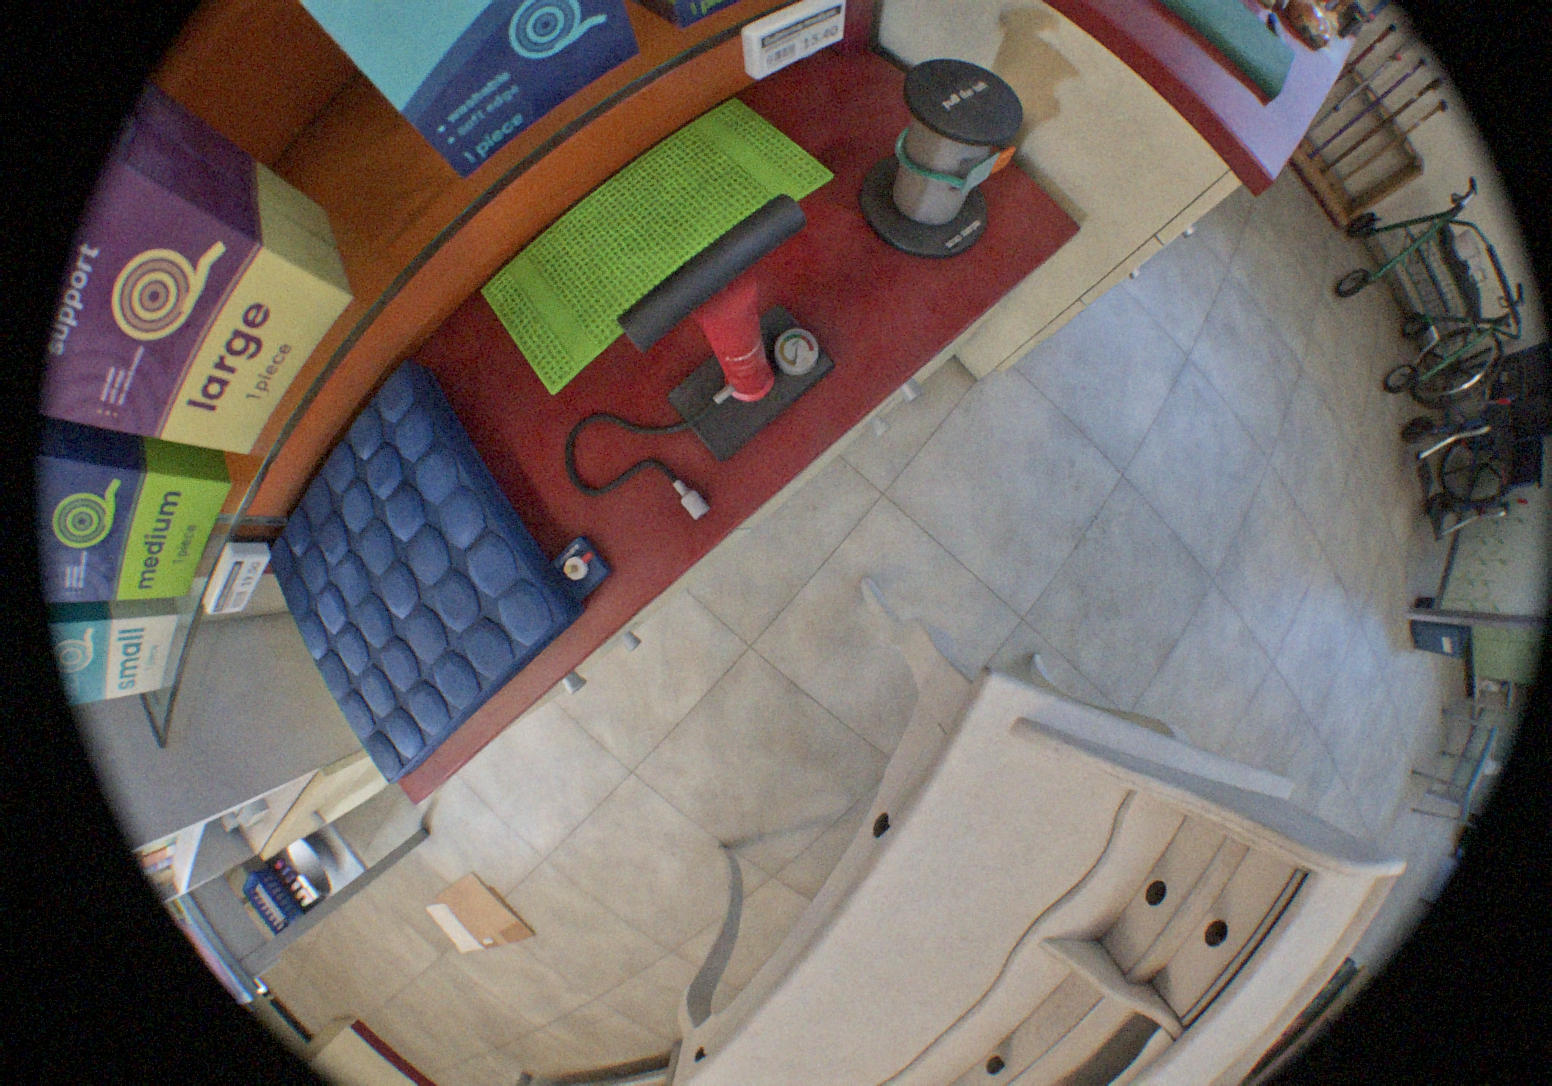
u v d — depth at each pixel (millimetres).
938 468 1116
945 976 306
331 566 434
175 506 134
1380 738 1000
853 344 505
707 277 255
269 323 143
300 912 675
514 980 960
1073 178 503
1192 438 1122
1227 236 1187
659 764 1053
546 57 159
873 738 1060
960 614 1086
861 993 305
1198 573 1088
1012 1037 277
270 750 412
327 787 518
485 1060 882
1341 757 1005
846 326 507
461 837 1020
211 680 371
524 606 424
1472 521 842
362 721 409
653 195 521
